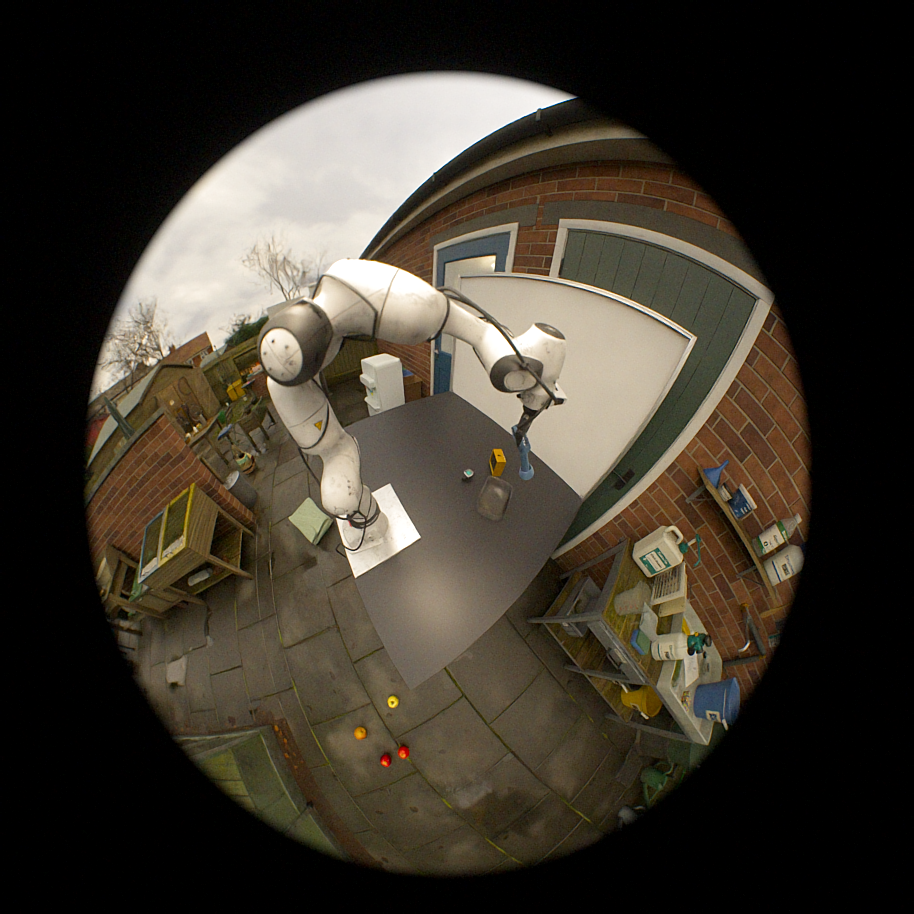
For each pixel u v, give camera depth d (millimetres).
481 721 598
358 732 438
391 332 206
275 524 1338
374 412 1696
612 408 563
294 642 757
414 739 496
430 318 208
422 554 651
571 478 896
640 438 552
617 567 604
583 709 524
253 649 576
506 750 430
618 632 385
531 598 1177
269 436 2244
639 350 360
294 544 1259
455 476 911
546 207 308
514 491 874
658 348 291
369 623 997
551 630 816
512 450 1078
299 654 713
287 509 1469
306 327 134
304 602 977
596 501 889
